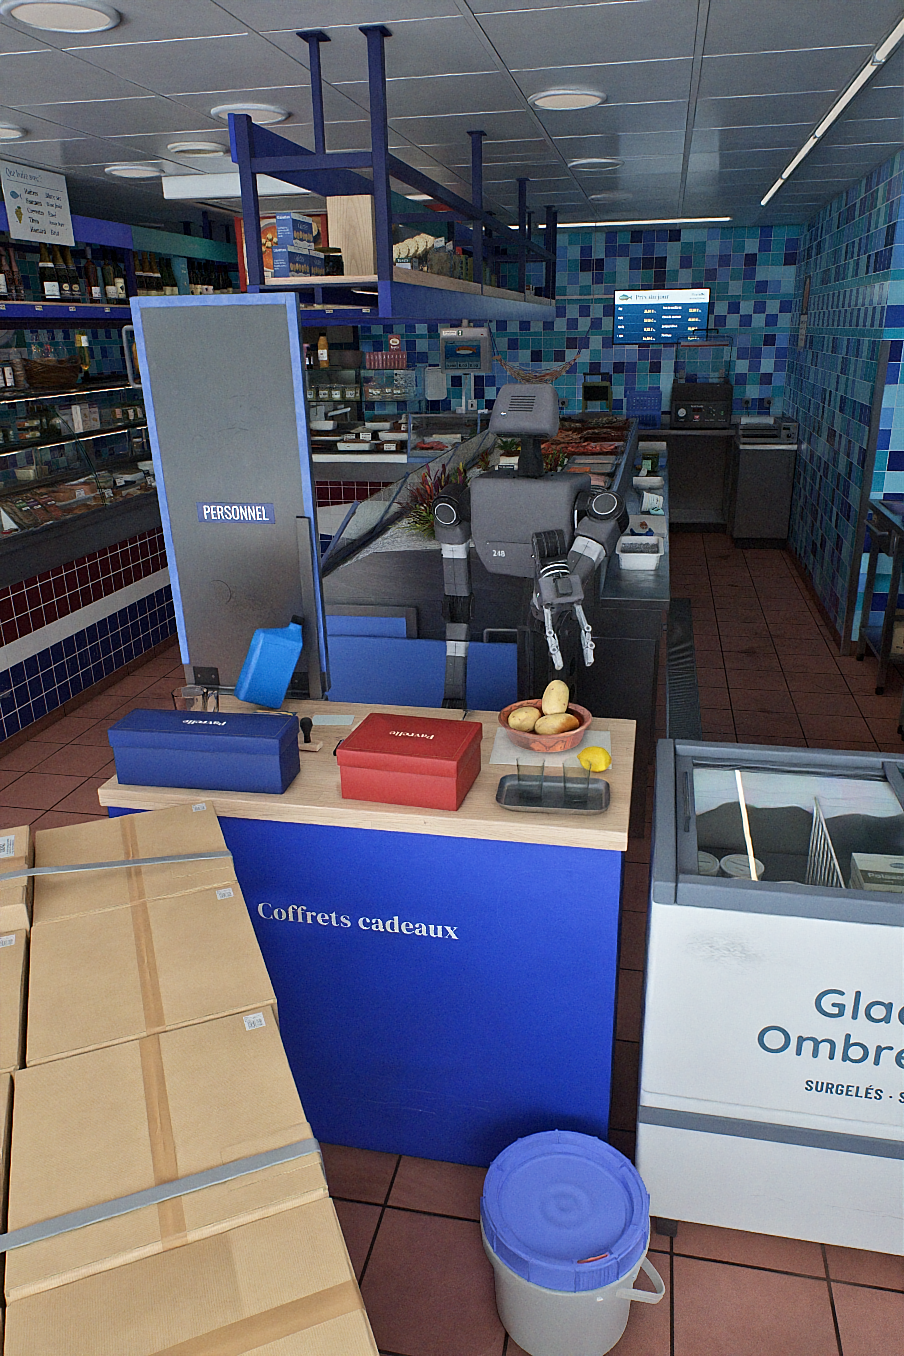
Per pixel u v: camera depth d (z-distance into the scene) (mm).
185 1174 990
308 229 3058
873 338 4957
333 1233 932
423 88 3234
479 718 2279
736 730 4377
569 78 3140
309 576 2309
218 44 2697
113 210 6256
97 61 2842
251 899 1993
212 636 2452
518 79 3140
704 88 3307
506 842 1822
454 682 2870
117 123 3681
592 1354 1713
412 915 1925
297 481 2247
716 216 7169
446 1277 1880
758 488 7644
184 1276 893
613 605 3196
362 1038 2063
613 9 2462
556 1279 1610
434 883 1888
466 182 5324
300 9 2416
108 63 2865
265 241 6426
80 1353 827
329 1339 835
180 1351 826
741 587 6740
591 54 2867
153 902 1464
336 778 1988
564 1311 1656
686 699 4751
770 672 5094
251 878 1974
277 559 2333
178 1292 878
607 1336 1713
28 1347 832
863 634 5094
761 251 8110
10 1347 833
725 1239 1947
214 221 6936
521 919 1876
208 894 1482
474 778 1959
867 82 3268
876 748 4166
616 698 3307
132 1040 1188
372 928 1956
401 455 6761
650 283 8368
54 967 1317
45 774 4070
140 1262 907
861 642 5196
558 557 2105
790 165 4782
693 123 3891
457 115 3655
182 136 3946
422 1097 2087
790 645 5513
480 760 1999
